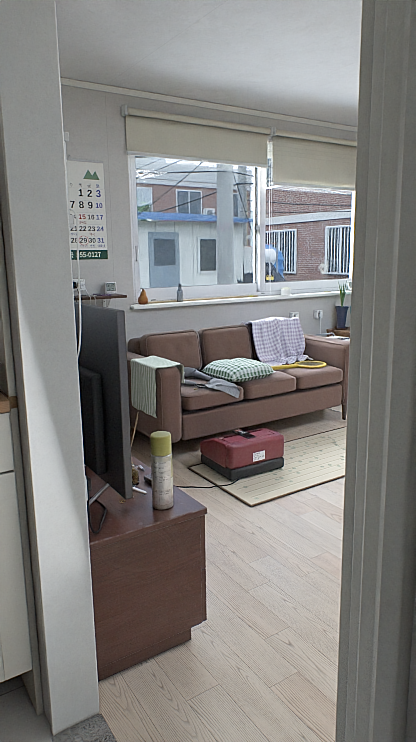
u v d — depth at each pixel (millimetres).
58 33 2621
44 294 1219
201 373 3556
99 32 2617
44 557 1318
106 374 1603
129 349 3726
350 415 399
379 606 374
